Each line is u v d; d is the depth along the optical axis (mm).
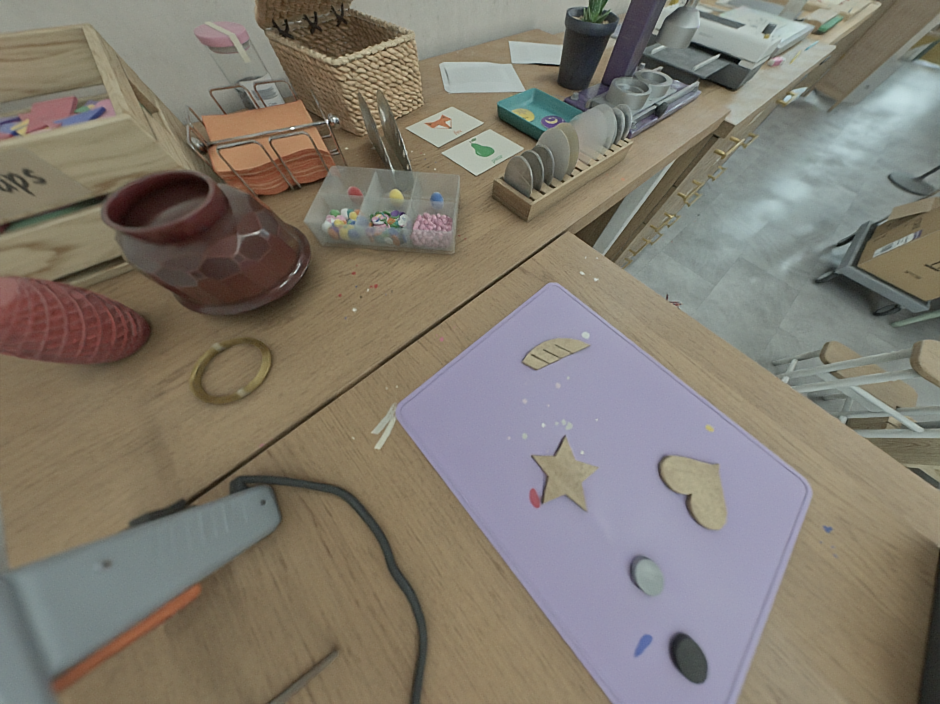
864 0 992
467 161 376
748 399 234
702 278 1481
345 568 168
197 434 198
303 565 167
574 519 184
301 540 173
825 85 2566
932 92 2955
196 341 232
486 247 302
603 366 239
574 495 187
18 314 163
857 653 162
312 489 179
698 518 185
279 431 202
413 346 241
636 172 388
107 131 194
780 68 669
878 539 190
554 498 186
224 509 142
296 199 323
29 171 186
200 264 177
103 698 139
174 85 361
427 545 175
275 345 234
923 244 1160
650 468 202
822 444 219
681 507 191
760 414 228
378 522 179
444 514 183
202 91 380
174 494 181
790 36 704
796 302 1436
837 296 1472
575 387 229
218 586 161
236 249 186
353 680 146
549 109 451
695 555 179
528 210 310
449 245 293
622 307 273
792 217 1779
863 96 2626
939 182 2083
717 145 612
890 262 1259
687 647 154
